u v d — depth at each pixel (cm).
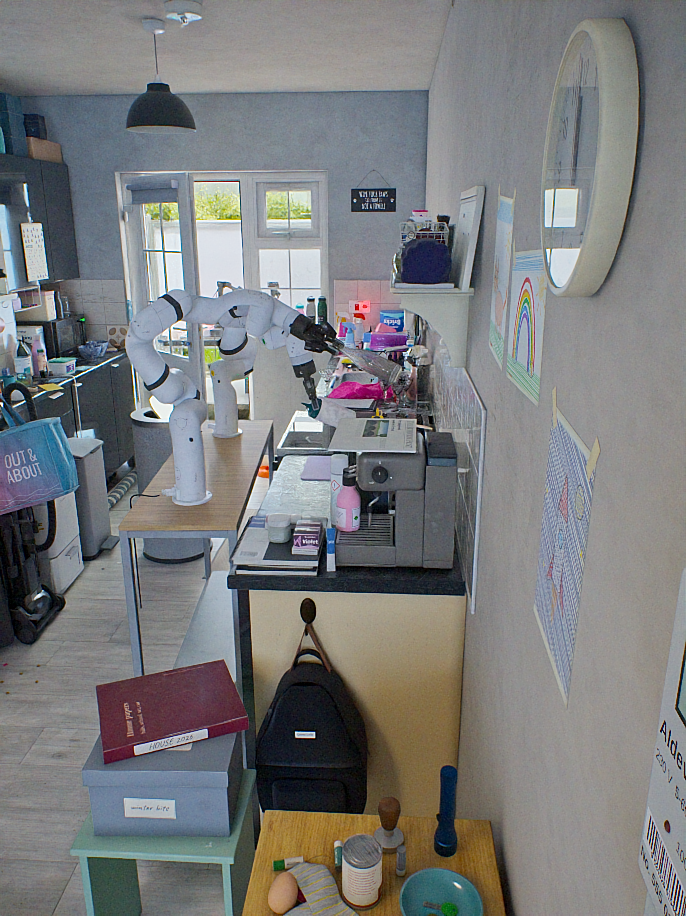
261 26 312.3
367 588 185.6
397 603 188.3
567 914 80.0
